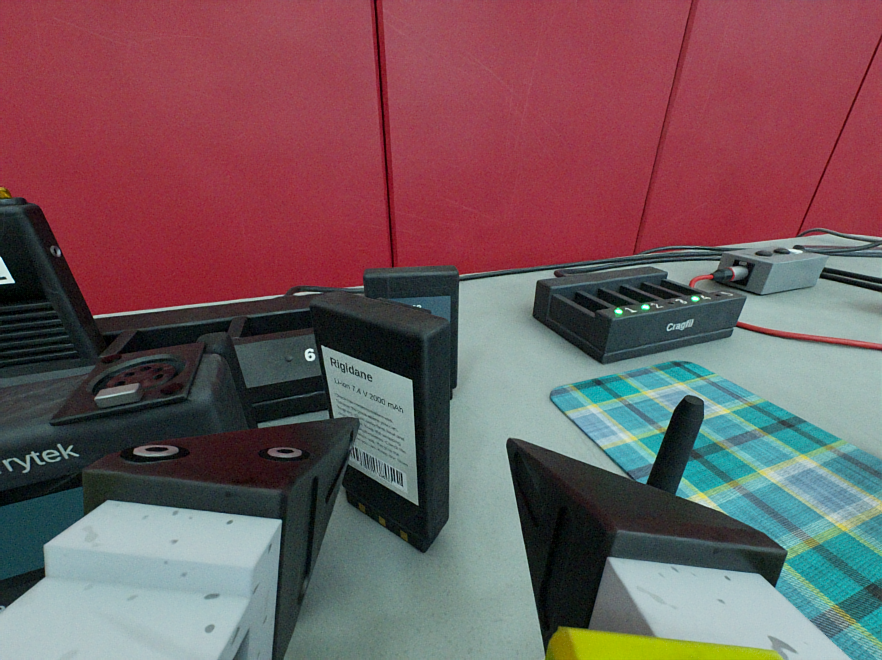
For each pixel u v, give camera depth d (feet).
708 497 0.646
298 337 0.862
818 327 1.286
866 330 1.262
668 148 2.674
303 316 1.029
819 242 2.497
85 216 1.757
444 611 0.494
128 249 1.867
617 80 2.333
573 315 1.161
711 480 0.680
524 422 0.841
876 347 1.127
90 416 0.268
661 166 2.720
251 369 0.807
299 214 2.058
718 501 0.639
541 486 0.256
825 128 3.103
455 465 0.726
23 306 0.709
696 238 3.152
